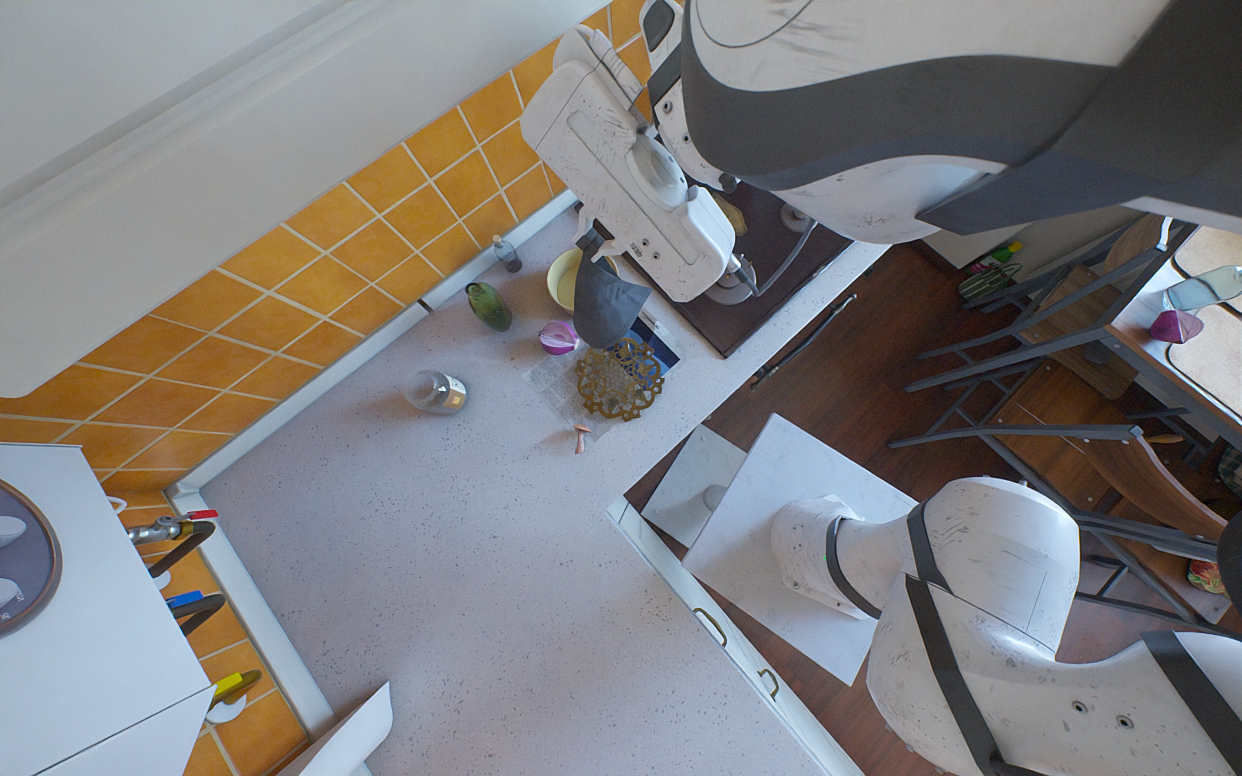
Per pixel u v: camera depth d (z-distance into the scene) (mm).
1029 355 1097
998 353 1655
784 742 619
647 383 744
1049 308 1116
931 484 1533
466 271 795
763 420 1599
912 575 344
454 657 652
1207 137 63
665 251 319
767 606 640
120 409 538
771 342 775
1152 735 208
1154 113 64
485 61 253
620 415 730
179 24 161
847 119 96
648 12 243
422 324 792
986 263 1651
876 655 338
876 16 84
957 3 77
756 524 670
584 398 752
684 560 659
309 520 706
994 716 262
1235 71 59
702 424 1598
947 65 81
